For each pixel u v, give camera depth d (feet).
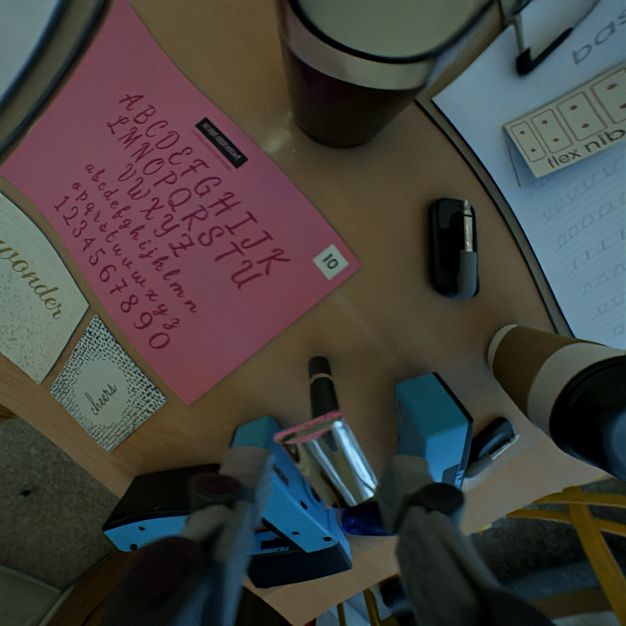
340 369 0.692
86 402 0.729
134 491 0.696
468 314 0.661
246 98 0.552
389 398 0.710
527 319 0.663
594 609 3.824
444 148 0.572
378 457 0.754
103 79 0.529
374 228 0.621
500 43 0.499
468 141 0.546
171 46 0.517
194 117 0.557
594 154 0.545
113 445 0.764
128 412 0.728
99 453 0.784
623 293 0.624
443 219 0.579
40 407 0.748
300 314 0.659
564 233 0.588
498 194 0.580
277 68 0.532
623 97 0.503
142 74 0.526
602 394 0.342
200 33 0.511
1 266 0.632
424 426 0.501
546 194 0.567
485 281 0.642
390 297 0.654
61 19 0.506
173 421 0.733
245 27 0.508
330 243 0.625
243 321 0.664
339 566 0.738
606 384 0.344
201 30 0.510
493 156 0.551
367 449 0.746
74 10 0.502
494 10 0.495
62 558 4.420
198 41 0.514
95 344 0.683
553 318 0.650
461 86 0.515
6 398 0.741
